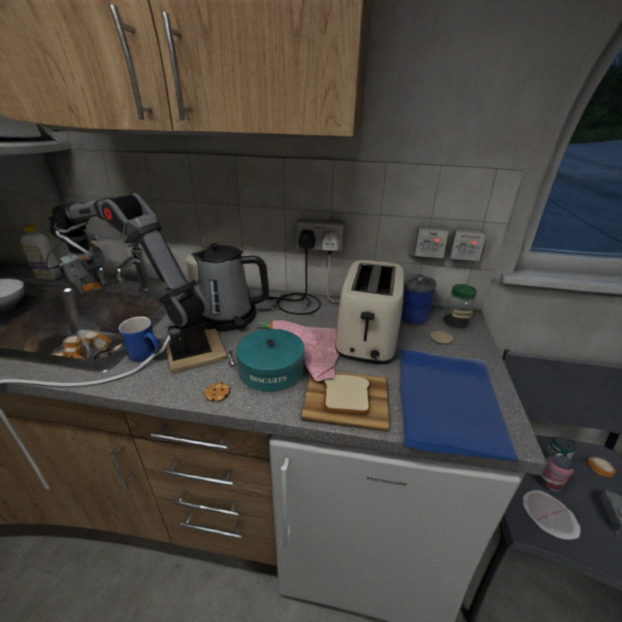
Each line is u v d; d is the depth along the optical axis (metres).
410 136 0.991
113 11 0.672
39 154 1.174
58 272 1.347
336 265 1.216
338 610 1.243
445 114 0.950
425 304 1.099
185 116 0.779
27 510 1.299
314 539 1.009
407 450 0.759
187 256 1.202
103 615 1.255
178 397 0.849
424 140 0.990
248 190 1.137
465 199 1.041
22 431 1.056
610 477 1.188
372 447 0.772
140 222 0.844
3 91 0.826
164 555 1.377
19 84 0.811
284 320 1.139
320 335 1.055
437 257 1.110
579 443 1.289
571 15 0.837
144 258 1.335
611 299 1.124
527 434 0.772
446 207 1.062
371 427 0.774
